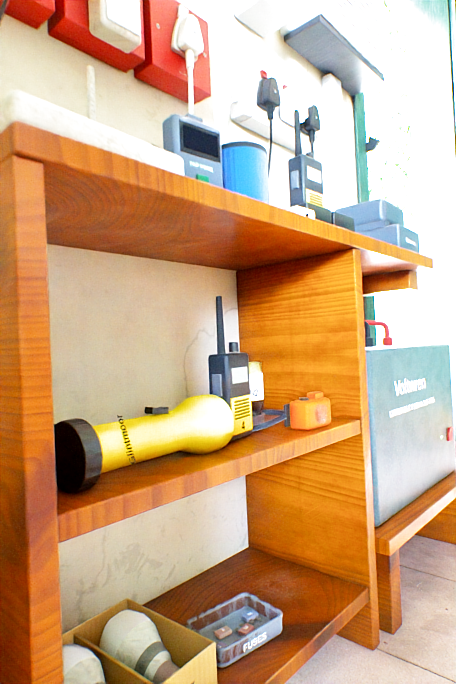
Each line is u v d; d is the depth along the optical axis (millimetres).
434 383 920
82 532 333
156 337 682
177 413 463
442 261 1966
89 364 598
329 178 1060
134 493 368
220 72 813
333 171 1053
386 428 745
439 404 936
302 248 649
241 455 473
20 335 304
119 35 564
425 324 2019
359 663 630
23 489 303
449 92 1934
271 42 933
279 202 930
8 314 314
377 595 667
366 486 656
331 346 687
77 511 331
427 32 1990
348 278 666
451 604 760
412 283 896
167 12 660
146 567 651
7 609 325
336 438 606
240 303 808
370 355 716
